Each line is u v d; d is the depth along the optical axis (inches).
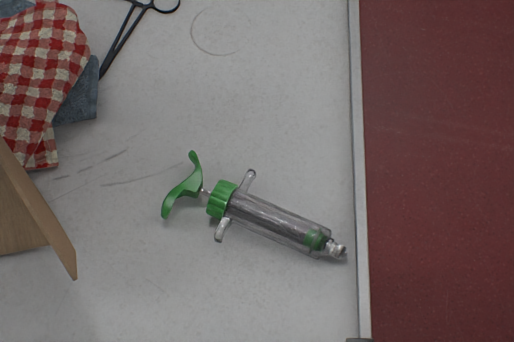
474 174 81.31
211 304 41.31
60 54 44.68
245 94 45.36
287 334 40.75
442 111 83.72
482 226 79.45
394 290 77.35
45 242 41.76
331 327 40.85
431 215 79.88
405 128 83.11
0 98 43.51
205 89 45.49
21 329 40.96
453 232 79.26
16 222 42.22
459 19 87.44
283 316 41.07
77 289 41.64
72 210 43.11
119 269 41.98
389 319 76.40
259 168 43.83
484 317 76.38
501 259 78.29
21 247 42.18
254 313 41.13
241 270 41.90
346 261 42.02
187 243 42.43
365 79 85.07
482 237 79.06
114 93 45.46
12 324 41.05
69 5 47.44
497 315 76.44
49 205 43.22
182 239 42.50
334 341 40.61
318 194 43.29
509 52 86.00
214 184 43.54
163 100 45.28
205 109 45.06
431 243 78.90
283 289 41.54
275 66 45.94
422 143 82.52
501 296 77.05
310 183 43.51
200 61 46.10
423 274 77.86
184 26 46.89
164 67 45.99
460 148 82.29
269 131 44.57
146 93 45.44
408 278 77.73
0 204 42.37
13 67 44.23
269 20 46.97
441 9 87.88
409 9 87.92
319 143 44.30
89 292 41.58
